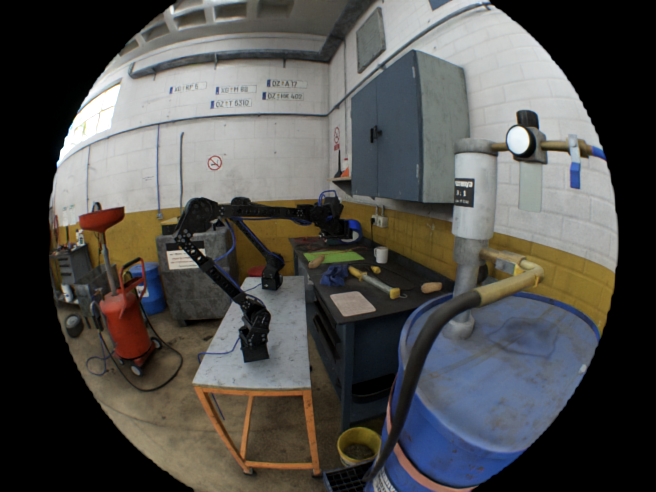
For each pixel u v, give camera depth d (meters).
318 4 1.826
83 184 1.991
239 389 0.614
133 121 2.122
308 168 2.966
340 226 0.949
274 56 2.437
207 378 0.624
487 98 0.762
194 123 2.424
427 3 0.841
